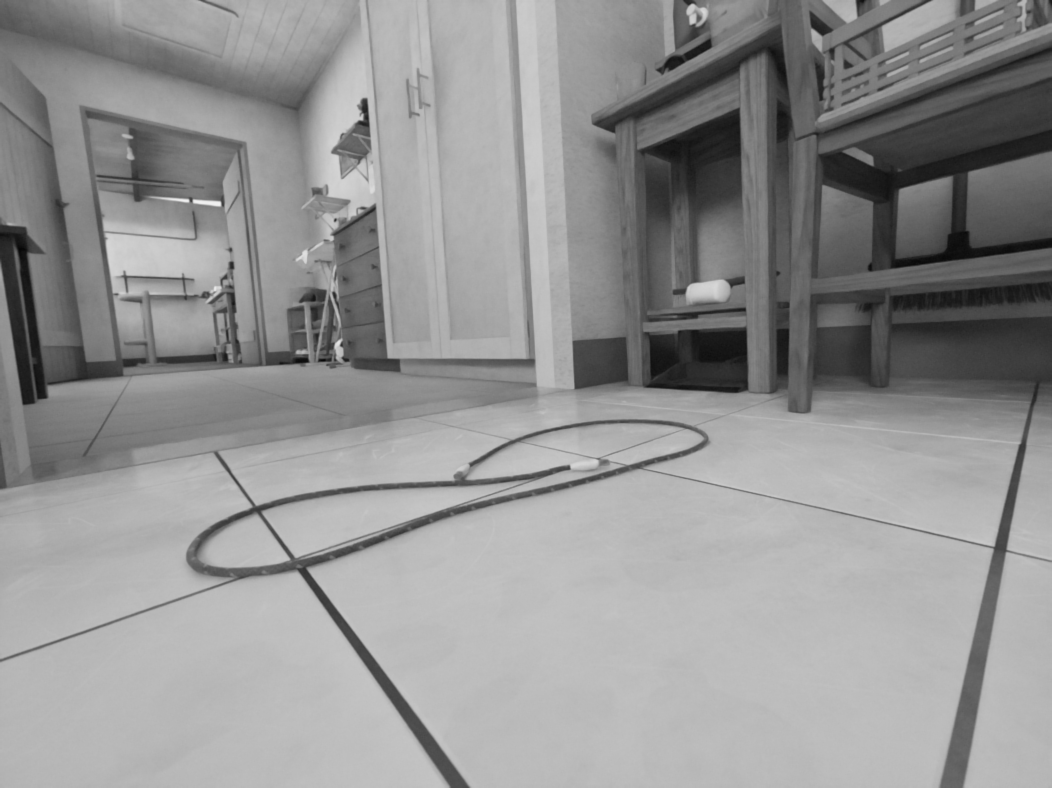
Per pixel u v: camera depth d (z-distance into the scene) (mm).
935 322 1015
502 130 1324
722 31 925
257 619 250
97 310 3514
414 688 193
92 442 816
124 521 412
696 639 214
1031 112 660
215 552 336
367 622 241
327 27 3305
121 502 466
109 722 188
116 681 211
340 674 205
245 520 396
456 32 1466
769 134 901
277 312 4320
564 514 372
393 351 2040
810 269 696
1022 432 545
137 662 222
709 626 223
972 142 759
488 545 324
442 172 1607
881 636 210
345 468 547
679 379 1259
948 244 949
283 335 4358
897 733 162
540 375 1299
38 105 3195
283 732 176
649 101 1062
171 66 3684
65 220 3400
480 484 455
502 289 1405
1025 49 500
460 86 1477
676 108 1048
